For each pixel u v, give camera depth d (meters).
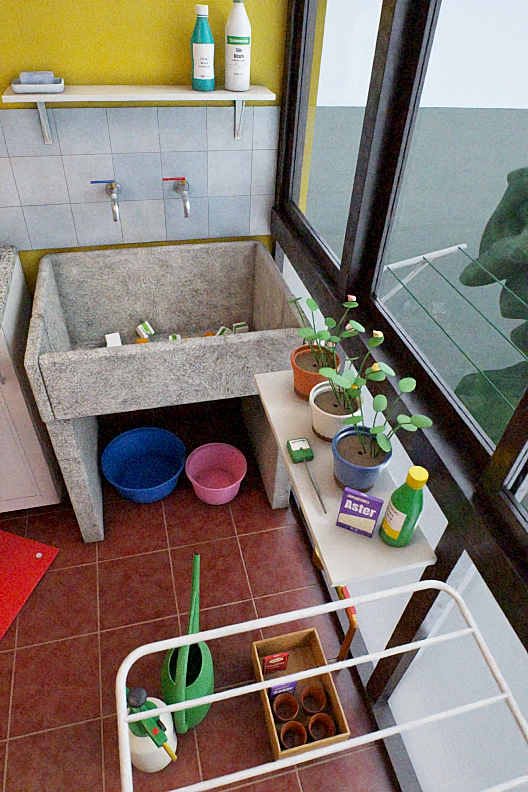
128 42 1.414
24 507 1.867
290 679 0.674
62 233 1.706
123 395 1.426
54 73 1.417
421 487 0.912
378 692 1.433
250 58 1.515
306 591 1.780
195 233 1.824
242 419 2.405
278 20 1.468
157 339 1.997
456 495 0.921
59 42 1.374
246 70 1.443
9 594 1.699
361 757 1.414
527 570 0.790
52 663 1.556
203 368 1.435
